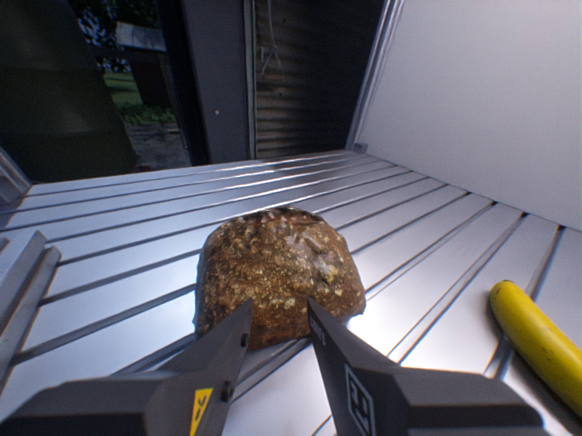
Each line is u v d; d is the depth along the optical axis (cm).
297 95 126.0
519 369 16.3
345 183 46.4
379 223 33.1
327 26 113.8
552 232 35.3
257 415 12.8
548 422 13.7
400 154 60.6
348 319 17.2
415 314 19.7
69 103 94.5
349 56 130.8
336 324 8.2
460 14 42.0
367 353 6.4
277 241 15.0
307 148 158.0
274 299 13.1
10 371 13.6
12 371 13.6
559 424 13.7
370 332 17.8
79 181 36.7
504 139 41.3
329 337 7.5
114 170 120.9
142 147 294.0
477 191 47.2
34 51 81.3
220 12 74.8
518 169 40.7
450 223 35.0
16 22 75.9
